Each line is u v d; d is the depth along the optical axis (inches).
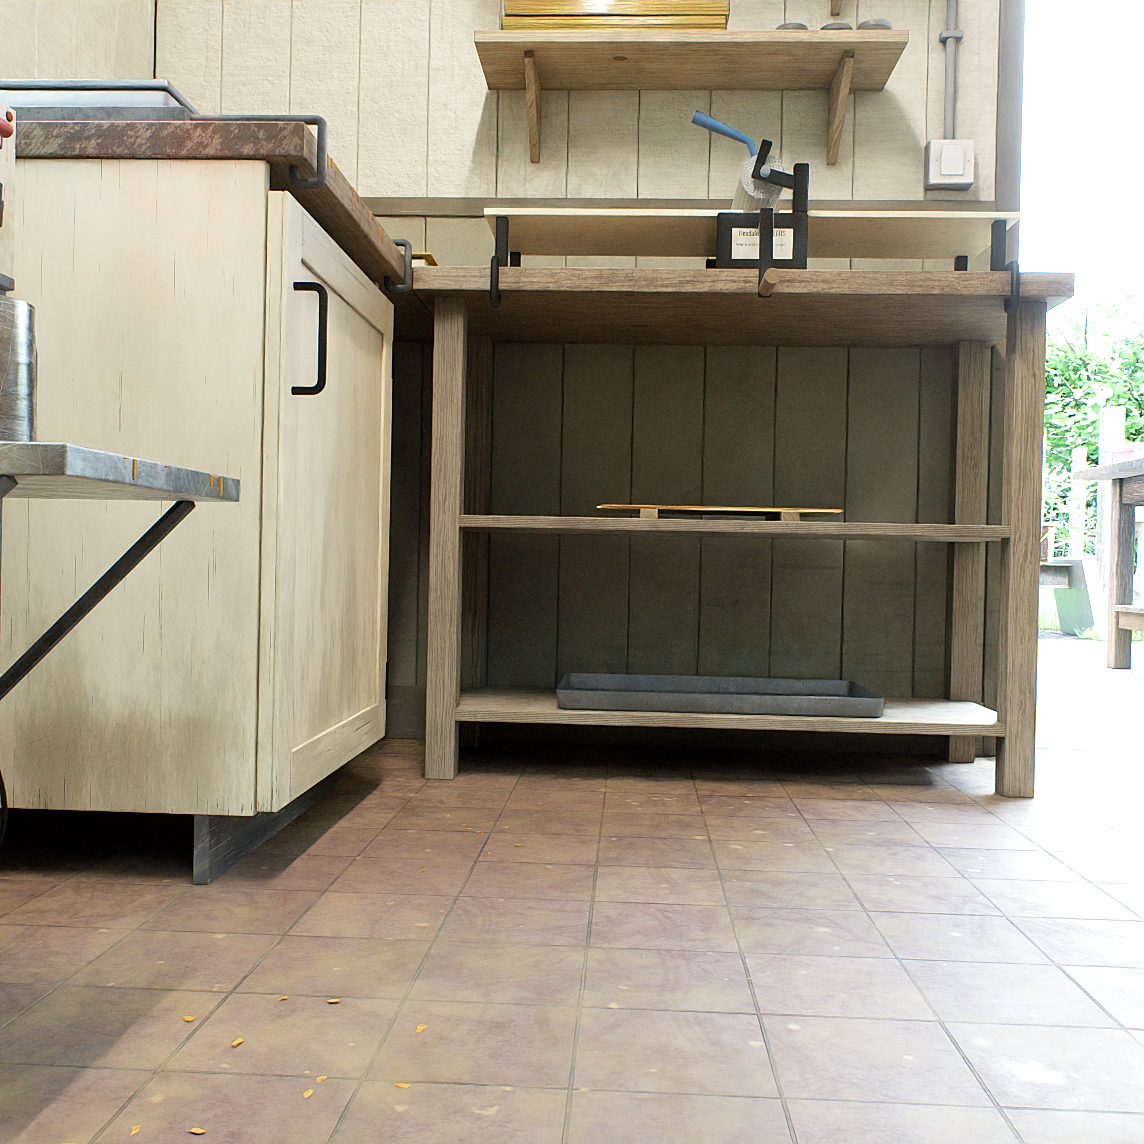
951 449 88.52
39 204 50.84
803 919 47.79
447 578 76.07
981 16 90.25
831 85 89.31
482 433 88.91
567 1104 31.08
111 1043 34.30
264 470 50.54
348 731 63.40
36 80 52.41
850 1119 30.59
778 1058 34.27
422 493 92.77
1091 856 59.44
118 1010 36.78
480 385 88.88
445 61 92.33
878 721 74.89
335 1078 32.33
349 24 92.71
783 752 90.34
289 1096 31.19
